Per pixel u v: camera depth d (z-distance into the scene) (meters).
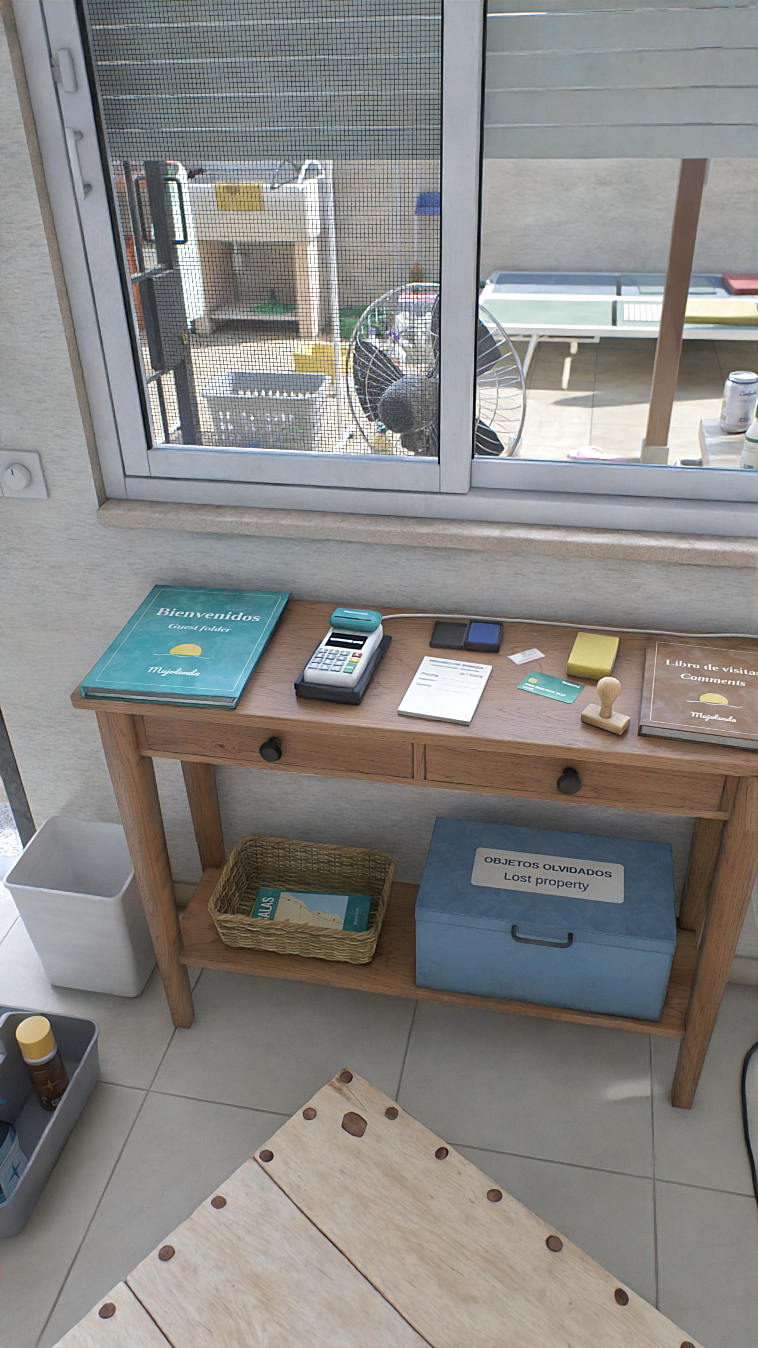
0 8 1.295
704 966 1.554
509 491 1.586
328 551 1.641
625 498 1.551
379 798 1.918
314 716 1.413
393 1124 1.551
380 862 1.907
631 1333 1.297
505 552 1.578
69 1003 1.989
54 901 1.853
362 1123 1.553
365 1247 1.397
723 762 1.305
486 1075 1.829
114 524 1.675
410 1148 1.517
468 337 1.439
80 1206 1.646
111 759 1.559
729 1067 1.830
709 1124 1.737
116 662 1.506
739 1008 1.937
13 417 1.622
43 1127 1.763
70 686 1.919
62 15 1.316
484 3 1.244
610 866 1.709
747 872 1.429
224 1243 1.407
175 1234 1.419
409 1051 1.876
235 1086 1.824
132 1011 1.969
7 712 1.990
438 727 1.383
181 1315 1.329
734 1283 1.520
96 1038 1.781
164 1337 1.309
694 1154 1.693
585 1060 1.850
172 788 2.015
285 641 1.586
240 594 1.675
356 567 1.647
